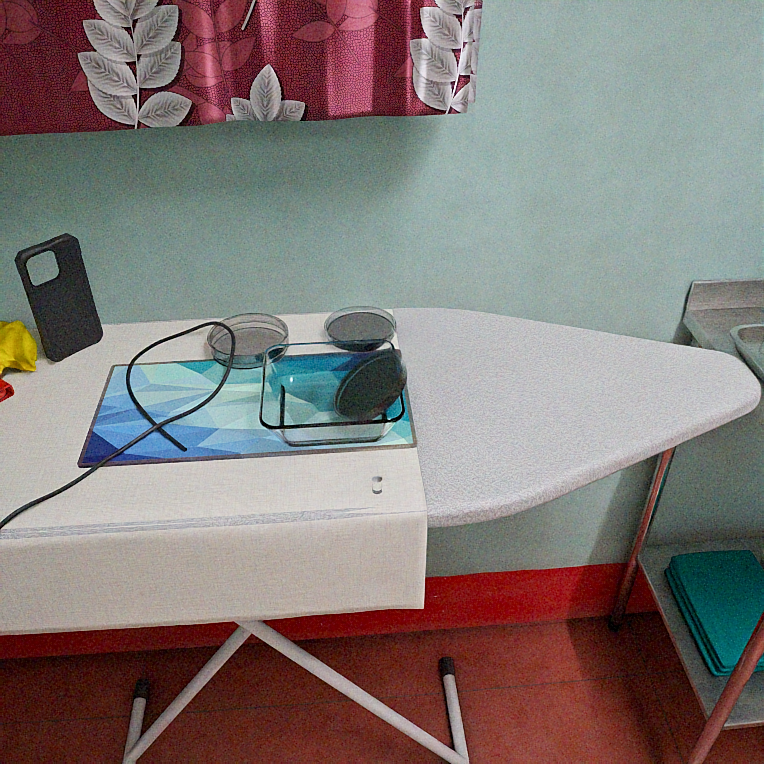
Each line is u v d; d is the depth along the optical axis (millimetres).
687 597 1338
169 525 707
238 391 863
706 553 1402
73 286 892
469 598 1565
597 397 854
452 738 1425
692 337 1200
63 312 895
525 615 1618
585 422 819
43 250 843
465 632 1615
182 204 996
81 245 1018
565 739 1420
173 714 1280
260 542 720
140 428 812
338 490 738
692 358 914
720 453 1367
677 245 1095
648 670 1535
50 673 1539
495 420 823
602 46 916
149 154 951
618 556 1523
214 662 1200
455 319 990
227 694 1503
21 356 901
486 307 1134
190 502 726
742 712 1192
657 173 1024
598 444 790
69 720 1456
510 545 1472
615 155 1004
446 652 1577
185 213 1004
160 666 1554
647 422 818
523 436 802
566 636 1604
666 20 903
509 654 1571
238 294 1085
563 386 871
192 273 1059
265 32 775
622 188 1034
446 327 975
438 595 1550
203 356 926
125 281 1057
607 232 1073
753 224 1084
